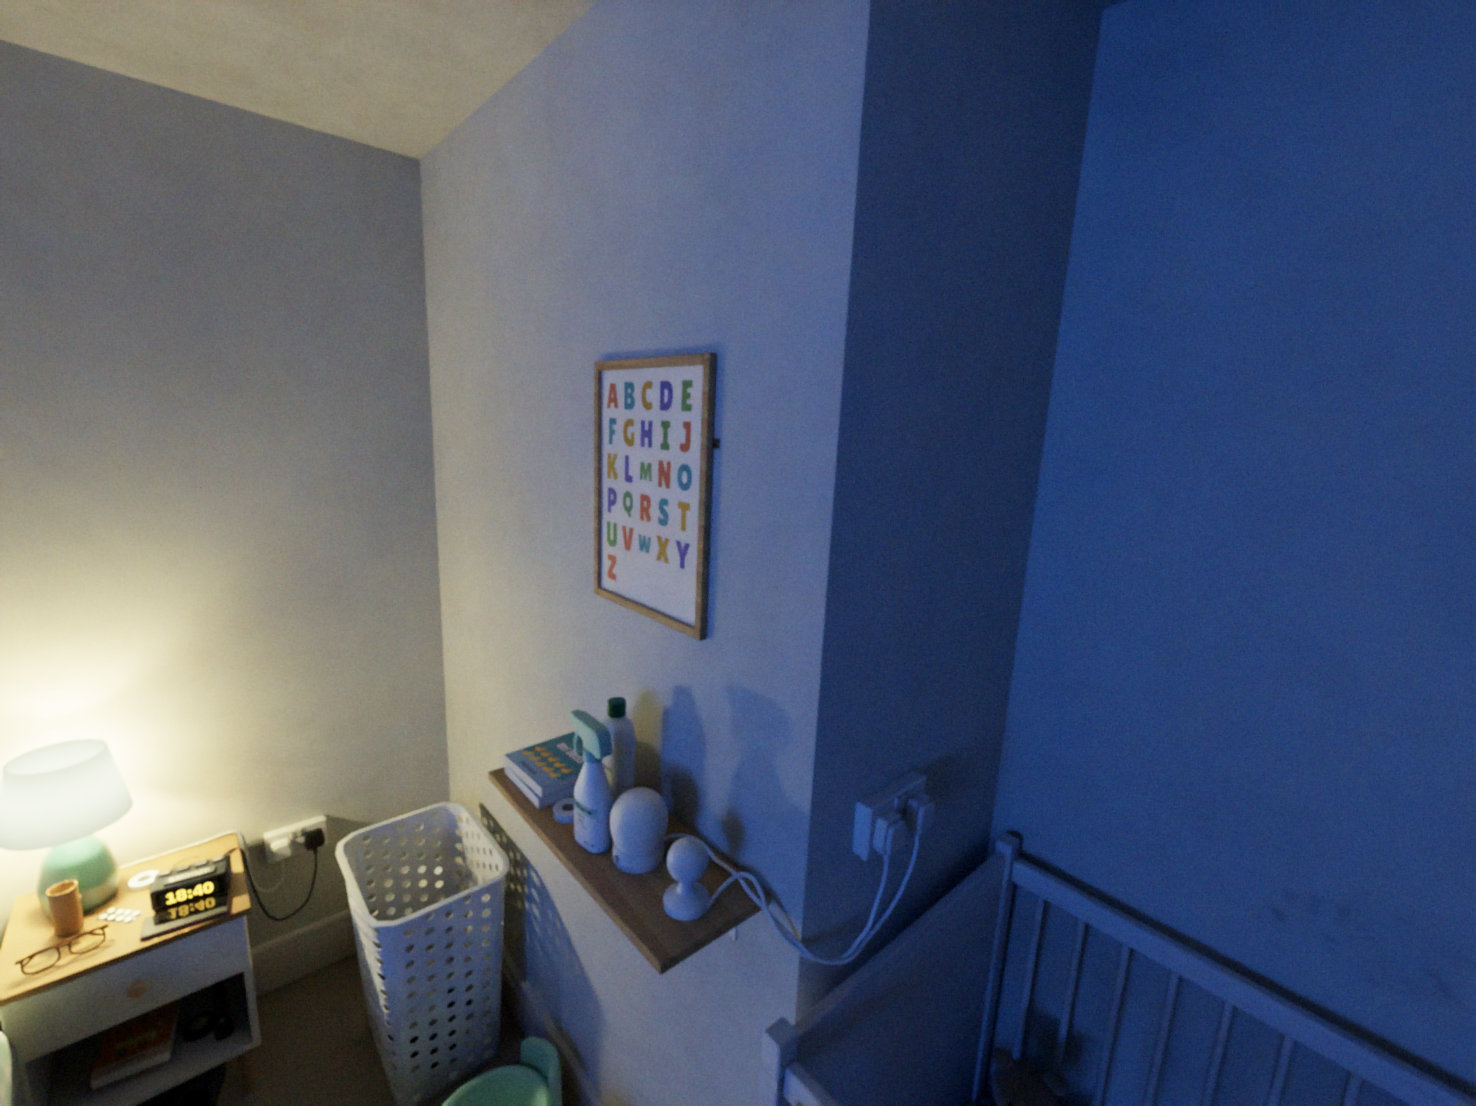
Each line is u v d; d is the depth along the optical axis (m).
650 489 1.069
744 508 0.909
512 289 1.403
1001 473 1.065
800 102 0.765
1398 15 0.787
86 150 1.354
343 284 1.694
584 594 1.292
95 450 1.441
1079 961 1.195
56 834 1.342
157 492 1.522
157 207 1.439
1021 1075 1.089
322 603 1.791
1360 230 0.829
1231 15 0.903
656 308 1.018
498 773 1.227
